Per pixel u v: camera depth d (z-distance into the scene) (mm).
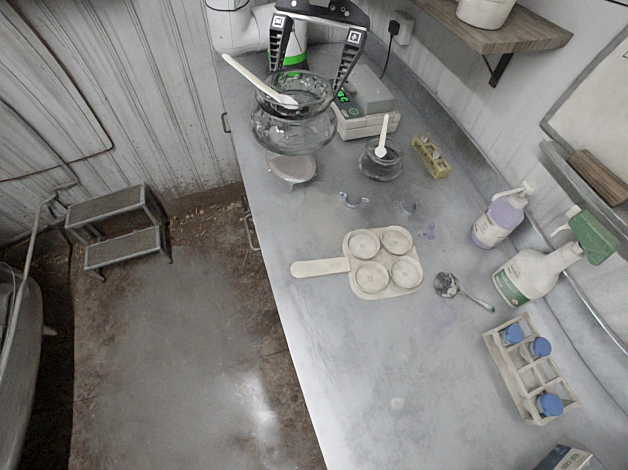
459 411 493
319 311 593
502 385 513
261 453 1169
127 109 1105
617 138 396
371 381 526
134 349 1375
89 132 1118
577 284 525
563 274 541
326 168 775
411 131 857
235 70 1018
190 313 1482
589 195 415
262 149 807
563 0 426
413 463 452
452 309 594
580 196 481
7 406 842
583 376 516
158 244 1463
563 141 474
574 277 529
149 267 1602
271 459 1157
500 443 462
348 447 468
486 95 634
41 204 1252
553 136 490
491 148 675
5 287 945
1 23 759
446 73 740
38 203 1309
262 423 1235
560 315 565
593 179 411
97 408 1221
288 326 577
